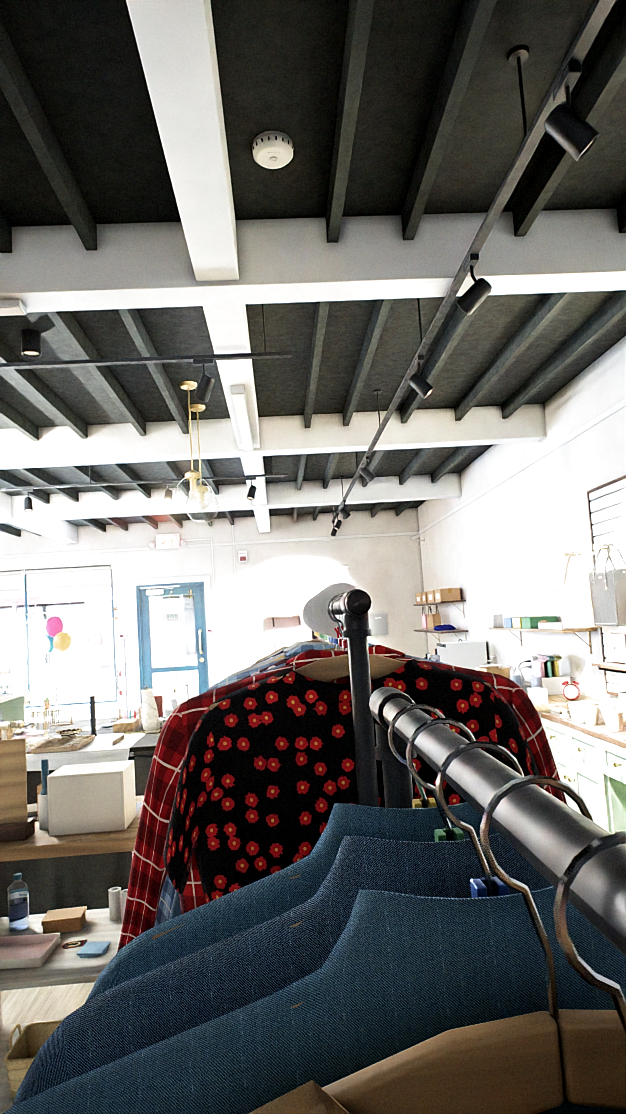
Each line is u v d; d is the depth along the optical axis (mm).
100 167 2199
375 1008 318
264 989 395
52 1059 391
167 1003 395
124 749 3766
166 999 396
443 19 1729
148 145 2113
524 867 407
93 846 2117
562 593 4243
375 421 5026
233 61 1817
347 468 6919
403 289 2621
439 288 2632
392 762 602
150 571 9561
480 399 4906
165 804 1020
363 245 2547
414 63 1862
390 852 405
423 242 2560
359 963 325
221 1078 312
